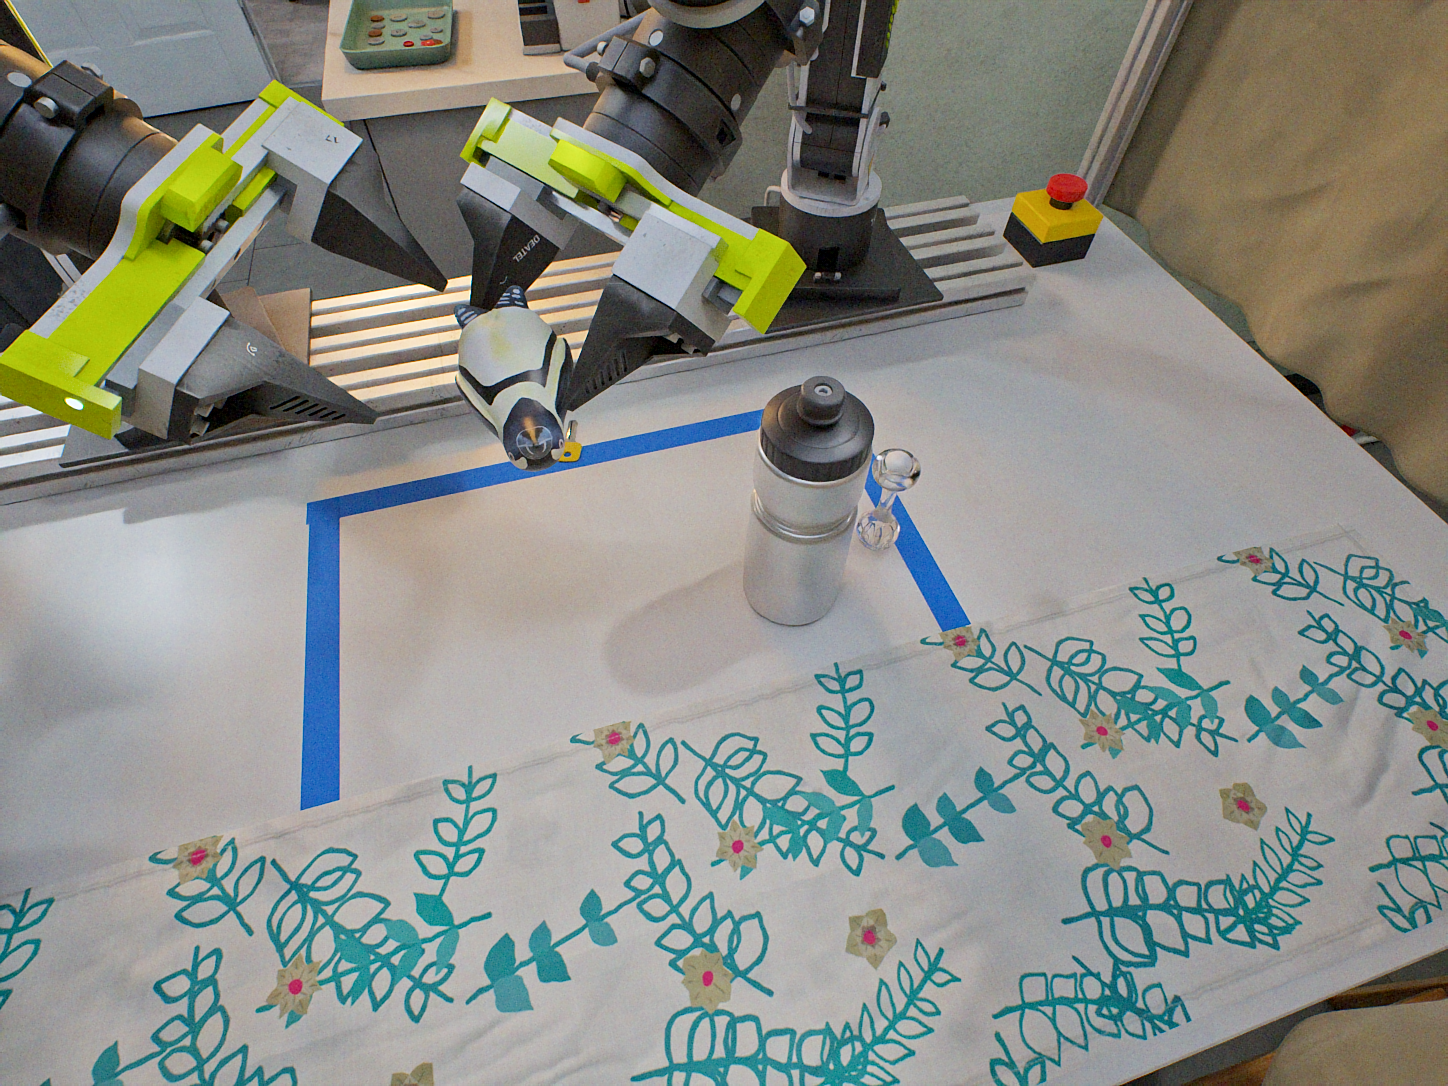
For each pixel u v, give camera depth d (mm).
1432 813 484
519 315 339
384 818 478
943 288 753
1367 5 614
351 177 335
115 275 266
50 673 537
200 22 2621
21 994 419
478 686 533
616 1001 419
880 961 432
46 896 449
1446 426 619
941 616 570
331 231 343
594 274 763
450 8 1049
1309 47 657
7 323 1628
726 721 518
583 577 590
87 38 2536
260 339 280
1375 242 640
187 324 263
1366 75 630
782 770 498
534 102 1014
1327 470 662
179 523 619
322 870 459
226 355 269
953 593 582
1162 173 851
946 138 1065
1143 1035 411
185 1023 412
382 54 970
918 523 624
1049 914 447
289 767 498
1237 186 750
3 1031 409
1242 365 746
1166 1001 421
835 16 561
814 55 325
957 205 850
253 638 555
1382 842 473
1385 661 549
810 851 467
